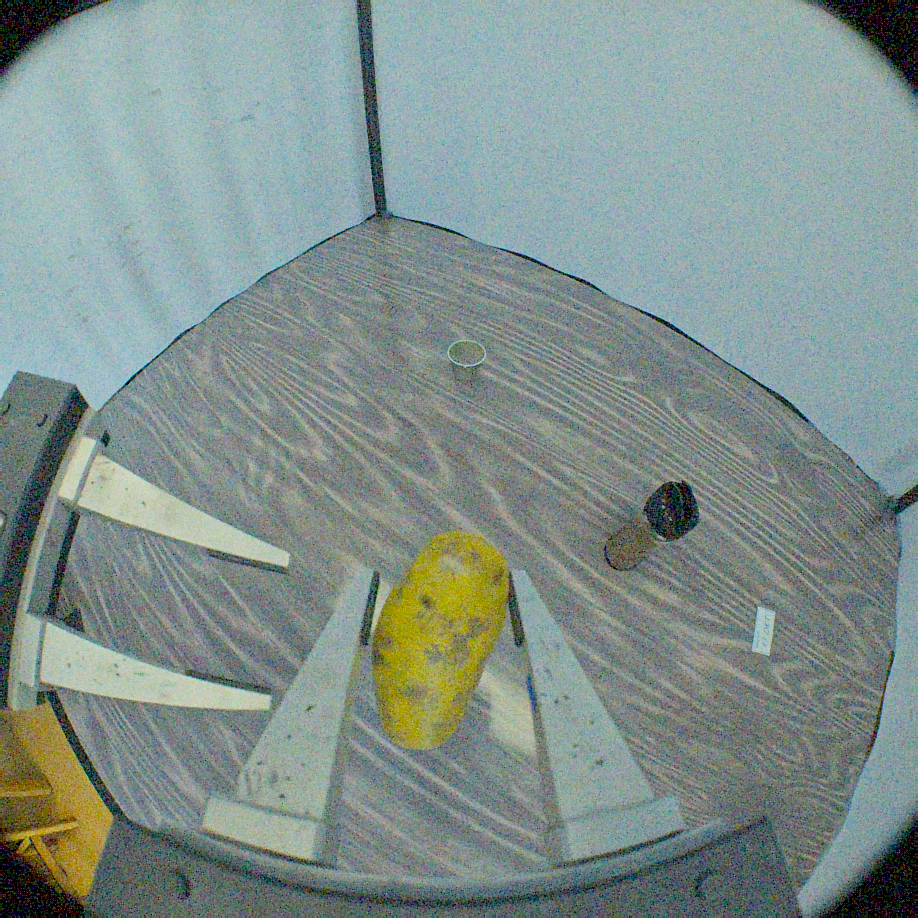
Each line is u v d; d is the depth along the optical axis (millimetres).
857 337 325
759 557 357
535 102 413
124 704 256
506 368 504
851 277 284
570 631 329
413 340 533
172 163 359
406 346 527
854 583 319
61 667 69
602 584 353
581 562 366
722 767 233
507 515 394
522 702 295
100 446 110
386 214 760
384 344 530
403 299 588
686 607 334
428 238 709
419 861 207
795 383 466
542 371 503
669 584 349
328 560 366
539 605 122
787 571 343
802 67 131
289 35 319
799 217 290
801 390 463
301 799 57
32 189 191
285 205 586
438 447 438
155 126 291
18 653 60
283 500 400
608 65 303
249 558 122
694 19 171
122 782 201
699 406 478
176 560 356
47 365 352
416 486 412
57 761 590
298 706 81
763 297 413
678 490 254
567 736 75
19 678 55
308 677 91
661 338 554
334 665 96
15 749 518
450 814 236
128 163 296
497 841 219
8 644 57
